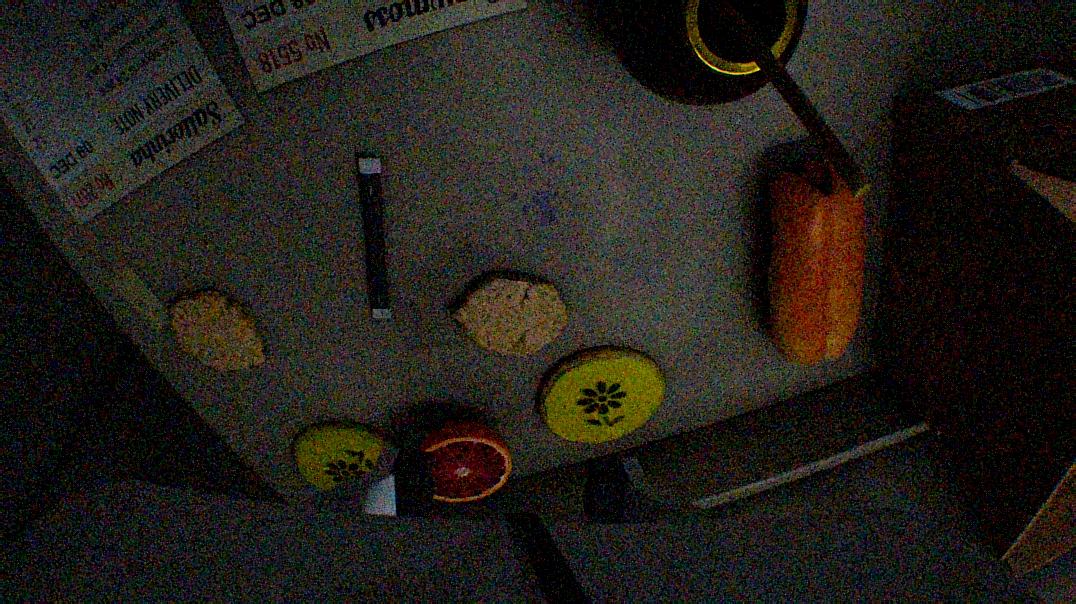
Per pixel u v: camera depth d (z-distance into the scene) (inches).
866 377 16.80
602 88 10.78
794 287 12.11
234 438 16.16
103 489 3.70
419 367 14.90
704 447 16.99
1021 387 8.80
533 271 13.35
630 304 14.23
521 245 12.88
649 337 14.99
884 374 16.61
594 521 5.54
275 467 17.16
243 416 15.57
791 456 15.64
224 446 25.66
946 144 9.84
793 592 3.25
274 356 14.23
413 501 5.42
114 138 9.99
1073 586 9.88
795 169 11.58
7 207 29.70
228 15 8.95
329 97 10.33
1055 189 12.90
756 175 12.25
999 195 8.65
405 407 15.81
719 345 15.45
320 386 15.04
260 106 10.24
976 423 10.80
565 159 11.67
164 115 9.90
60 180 10.32
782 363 16.22
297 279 12.84
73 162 10.13
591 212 12.51
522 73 10.46
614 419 16.31
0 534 23.43
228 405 15.24
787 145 11.83
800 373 16.61
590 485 5.89
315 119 10.57
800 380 16.82
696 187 12.33
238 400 15.14
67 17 8.30
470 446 14.81
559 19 9.87
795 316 12.64
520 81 10.56
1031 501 8.52
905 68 10.75
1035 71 10.25
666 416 17.12
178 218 11.48
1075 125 8.14
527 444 17.30
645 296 14.12
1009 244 8.66
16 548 2.78
